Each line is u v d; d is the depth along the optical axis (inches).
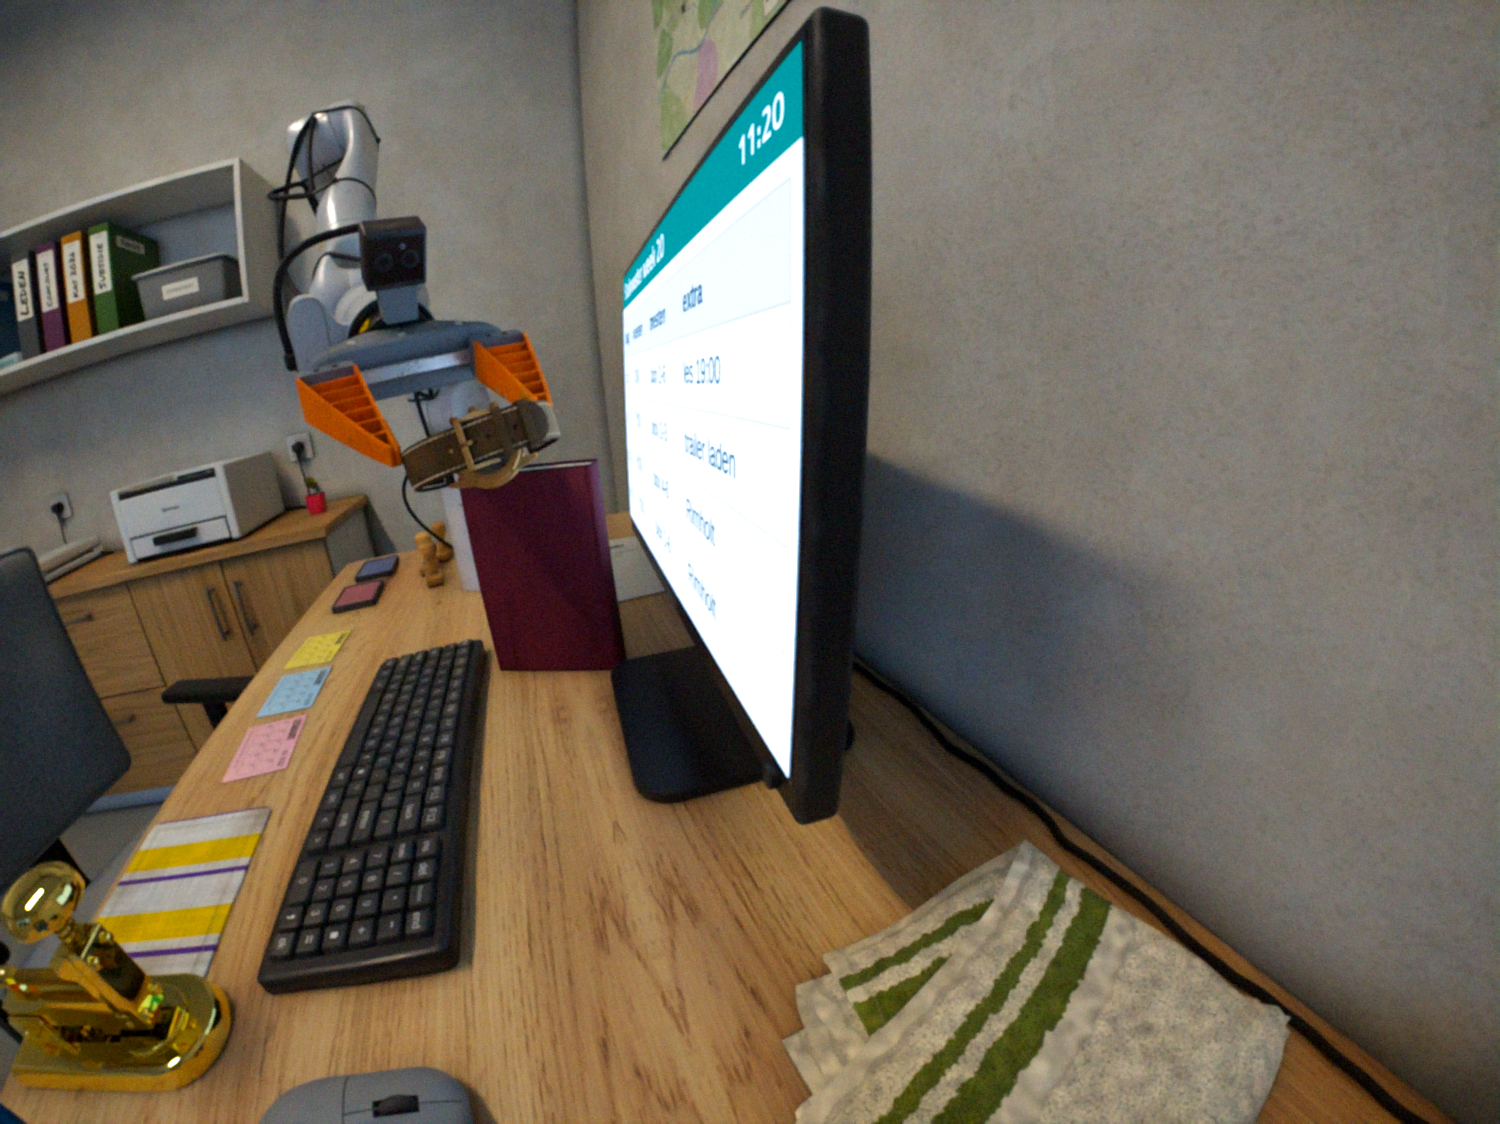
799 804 9.22
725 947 11.26
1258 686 8.56
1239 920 8.80
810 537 7.80
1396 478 5.76
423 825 13.69
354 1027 8.66
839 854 13.68
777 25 18.70
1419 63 3.46
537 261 67.17
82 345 38.04
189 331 49.18
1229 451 8.57
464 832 14.47
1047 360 12.25
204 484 45.13
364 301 13.60
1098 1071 6.52
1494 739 4.41
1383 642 6.22
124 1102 5.36
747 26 20.52
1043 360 12.37
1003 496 14.62
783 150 6.97
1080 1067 6.68
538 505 21.38
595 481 21.40
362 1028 8.68
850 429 7.38
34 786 18.22
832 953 10.68
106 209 36.42
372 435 9.53
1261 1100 5.14
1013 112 10.86
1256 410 7.89
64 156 35.69
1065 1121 5.91
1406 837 5.67
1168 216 8.42
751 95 7.84
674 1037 9.21
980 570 16.01
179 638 46.35
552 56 58.66
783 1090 8.08
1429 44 3.20
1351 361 6.09
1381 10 3.55
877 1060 7.58
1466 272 4.04
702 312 11.79
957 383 15.37
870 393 19.48
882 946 10.39
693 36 26.00
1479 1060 3.45
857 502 7.74
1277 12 4.98
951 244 14.16
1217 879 9.41
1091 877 11.64
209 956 9.33
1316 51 4.76
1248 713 8.79
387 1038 8.58
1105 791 12.50
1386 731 6.17
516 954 10.99
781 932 11.56
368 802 14.74
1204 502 9.27
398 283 12.51
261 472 54.66
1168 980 7.47
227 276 45.68
